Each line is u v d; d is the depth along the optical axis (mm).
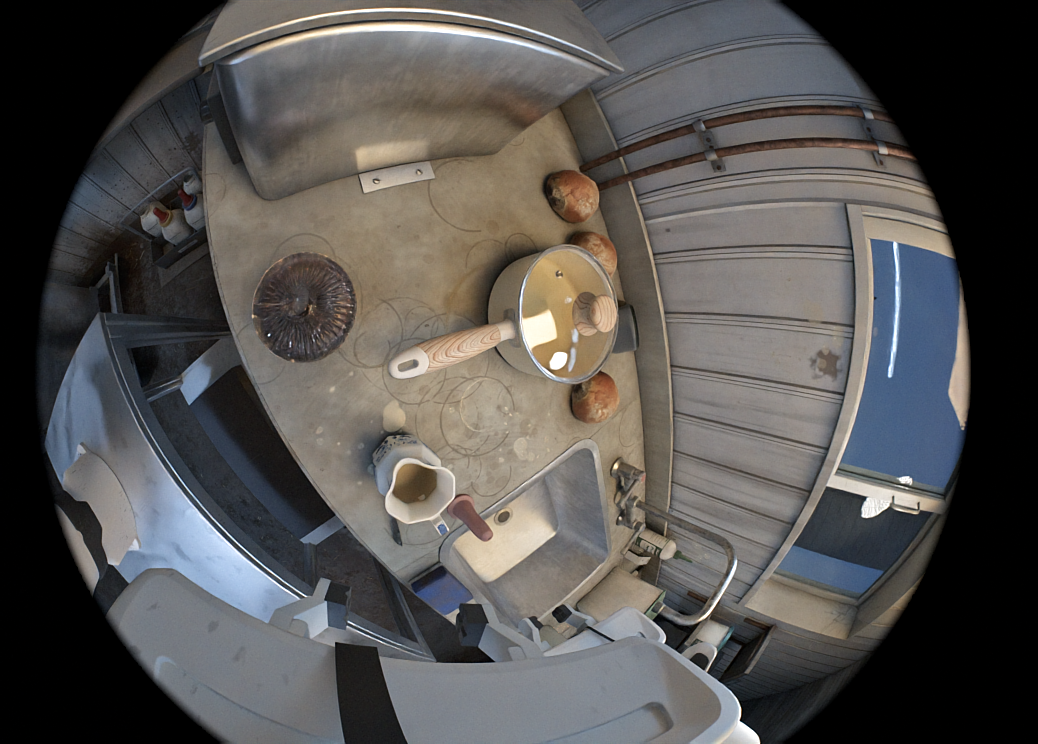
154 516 133
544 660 63
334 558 1099
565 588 663
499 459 440
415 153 273
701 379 498
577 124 407
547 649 172
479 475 424
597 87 334
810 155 132
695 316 453
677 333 507
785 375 332
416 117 193
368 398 323
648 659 59
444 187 330
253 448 701
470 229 361
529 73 157
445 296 358
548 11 97
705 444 541
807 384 294
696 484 599
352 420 315
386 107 159
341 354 299
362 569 1185
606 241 434
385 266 311
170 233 403
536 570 749
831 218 158
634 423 644
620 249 505
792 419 336
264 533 894
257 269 227
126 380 126
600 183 439
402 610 547
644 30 173
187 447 675
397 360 241
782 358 329
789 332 302
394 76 120
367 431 326
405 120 192
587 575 681
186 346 658
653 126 317
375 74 109
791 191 197
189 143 268
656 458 667
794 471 344
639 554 760
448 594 381
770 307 319
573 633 754
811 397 289
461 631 92
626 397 606
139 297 448
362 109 147
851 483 253
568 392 500
